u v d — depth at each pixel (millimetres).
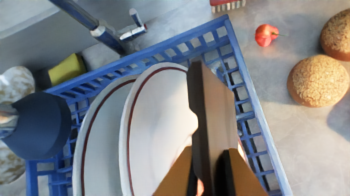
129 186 201
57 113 204
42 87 679
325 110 433
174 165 74
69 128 212
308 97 403
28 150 197
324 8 469
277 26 492
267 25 457
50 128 198
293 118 448
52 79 626
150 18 597
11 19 524
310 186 418
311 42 464
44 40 580
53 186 549
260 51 493
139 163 227
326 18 464
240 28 518
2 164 623
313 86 394
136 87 255
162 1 550
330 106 432
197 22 555
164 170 268
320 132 429
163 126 296
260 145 458
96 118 261
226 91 127
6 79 668
